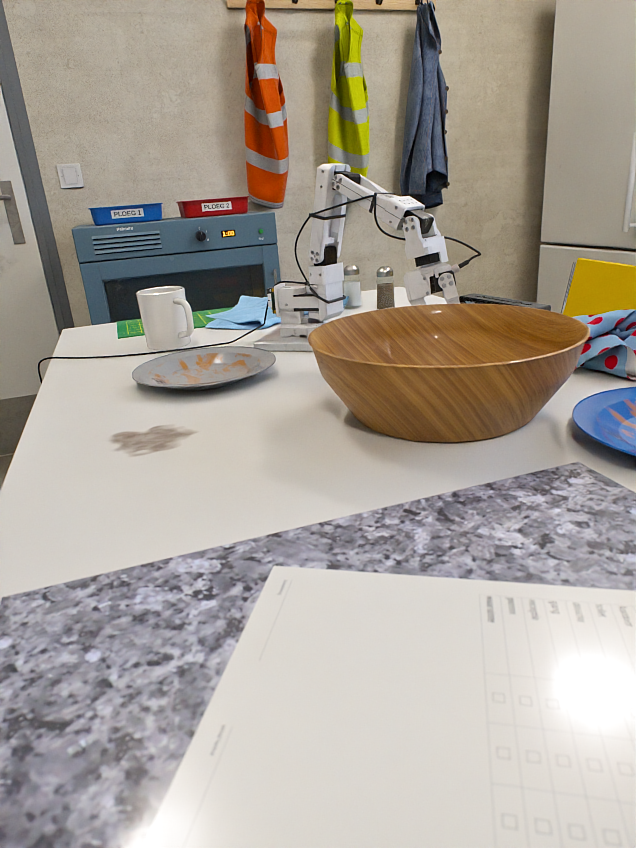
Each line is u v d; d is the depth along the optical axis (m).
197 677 0.308
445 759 0.252
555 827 0.222
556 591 0.348
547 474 0.489
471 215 2.880
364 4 2.407
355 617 0.340
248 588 0.375
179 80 2.306
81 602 0.373
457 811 0.231
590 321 0.727
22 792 0.253
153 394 0.777
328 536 0.425
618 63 2.173
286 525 0.444
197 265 2.110
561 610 0.333
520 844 0.218
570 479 0.478
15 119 2.173
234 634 0.336
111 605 0.369
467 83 2.664
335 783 0.245
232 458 0.567
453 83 2.644
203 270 2.126
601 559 0.377
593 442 0.542
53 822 0.240
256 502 0.481
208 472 0.541
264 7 2.235
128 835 0.233
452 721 0.269
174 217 2.457
